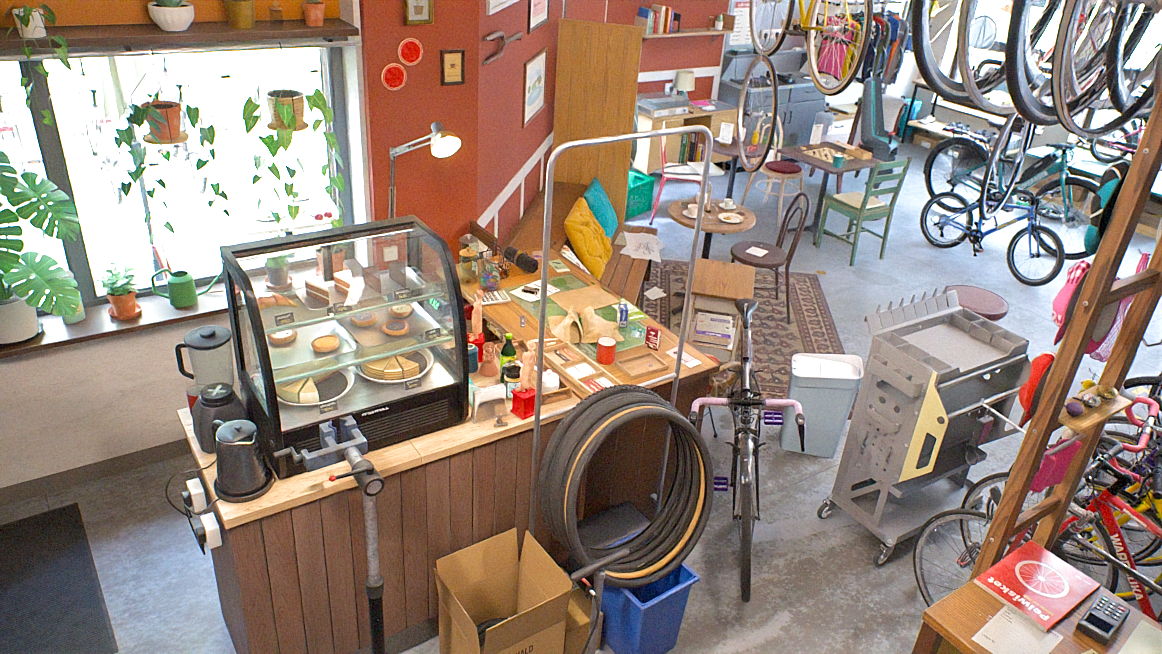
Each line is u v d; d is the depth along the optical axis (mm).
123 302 3828
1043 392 2318
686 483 3480
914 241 7648
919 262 7231
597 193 5971
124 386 4008
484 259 4428
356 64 3971
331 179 3923
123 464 4172
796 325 6049
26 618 3390
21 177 3389
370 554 2607
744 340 4139
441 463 3051
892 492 3907
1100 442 3530
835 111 9784
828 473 4581
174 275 4018
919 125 10285
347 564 3005
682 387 3624
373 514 2539
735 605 3712
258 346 2594
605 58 5855
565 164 6259
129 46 3346
